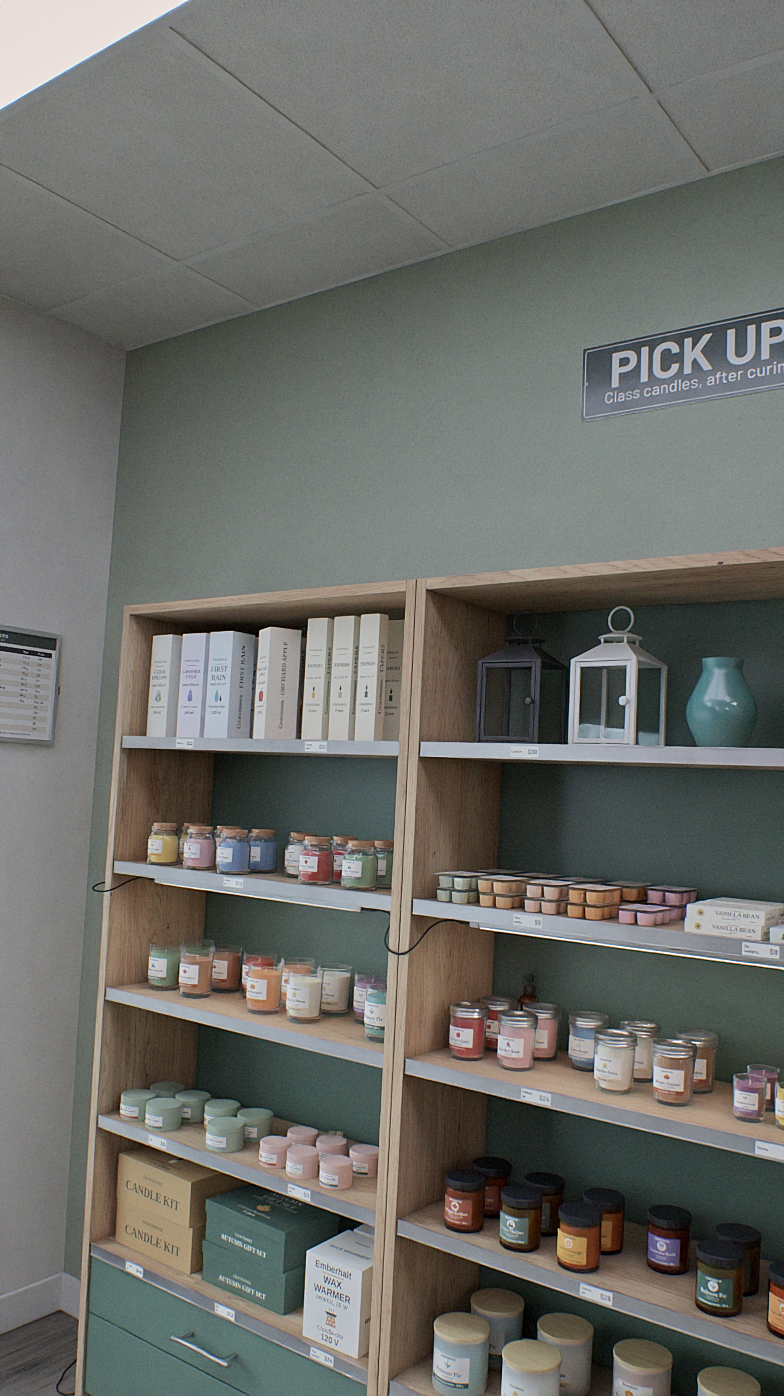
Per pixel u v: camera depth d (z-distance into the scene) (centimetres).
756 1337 153.5
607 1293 167.5
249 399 281.2
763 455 198.3
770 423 198.1
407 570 244.9
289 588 266.0
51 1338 273.9
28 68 184.8
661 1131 165.2
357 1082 237.7
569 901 182.6
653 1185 195.7
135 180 222.5
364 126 200.4
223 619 253.1
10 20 172.5
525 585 193.0
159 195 228.1
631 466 214.2
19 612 284.1
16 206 234.7
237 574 277.4
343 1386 195.7
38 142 209.7
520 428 230.6
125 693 250.7
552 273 229.6
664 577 179.7
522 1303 199.7
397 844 199.8
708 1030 192.7
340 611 232.8
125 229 243.3
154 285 271.3
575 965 209.5
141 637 254.8
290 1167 211.1
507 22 170.3
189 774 266.9
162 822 259.5
